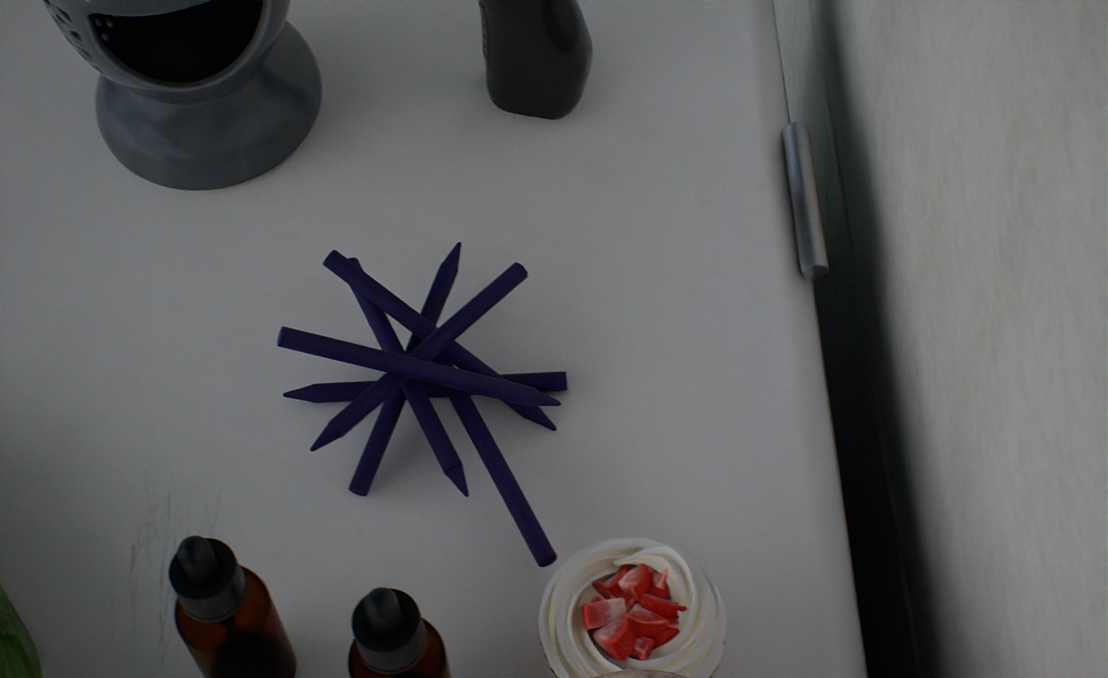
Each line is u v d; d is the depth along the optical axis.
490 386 0.636
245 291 0.693
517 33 0.694
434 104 0.748
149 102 0.708
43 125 0.747
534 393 0.642
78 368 0.674
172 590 0.618
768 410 0.655
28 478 0.646
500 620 0.608
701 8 0.777
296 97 0.723
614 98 0.748
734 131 0.735
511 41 0.700
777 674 0.594
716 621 0.566
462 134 0.738
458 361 0.649
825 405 0.664
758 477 0.639
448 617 0.609
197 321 0.685
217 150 0.709
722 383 0.663
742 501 0.633
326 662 0.601
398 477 0.642
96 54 0.657
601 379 0.665
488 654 0.601
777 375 0.664
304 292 0.692
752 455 0.644
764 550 0.621
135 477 0.645
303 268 0.699
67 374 0.672
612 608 0.558
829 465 0.646
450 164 0.728
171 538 0.630
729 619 0.606
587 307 0.684
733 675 0.594
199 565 0.511
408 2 0.784
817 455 0.646
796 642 0.601
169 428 0.657
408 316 0.649
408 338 0.678
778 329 0.676
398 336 0.679
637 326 0.679
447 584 0.617
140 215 0.717
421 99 0.750
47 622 0.612
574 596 0.566
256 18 0.721
